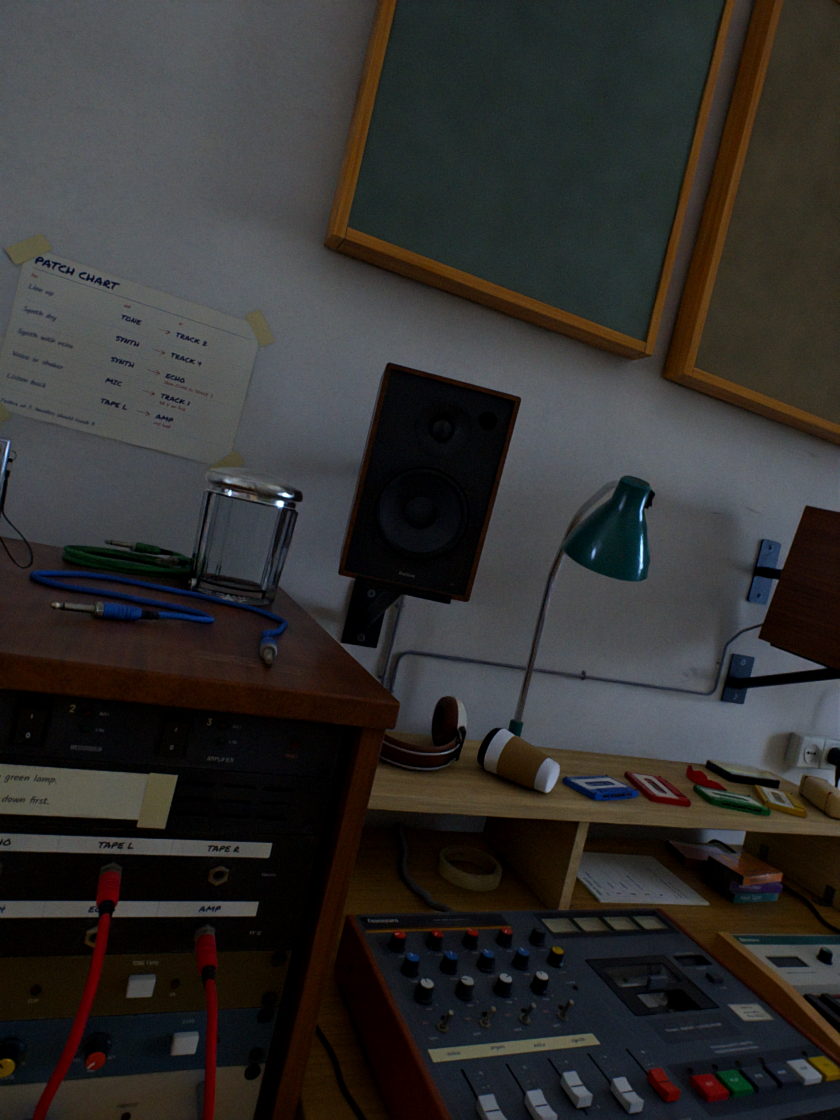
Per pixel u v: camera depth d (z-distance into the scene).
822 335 1.295
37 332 0.888
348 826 0.508
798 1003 0.767
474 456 0.832
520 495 1.173
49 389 0.899
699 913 1.070
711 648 1.367
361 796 0.509
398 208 0.977
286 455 1.022
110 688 0.430
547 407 1.173
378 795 0.825
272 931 0.507
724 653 1.372
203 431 0.974
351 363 1.042
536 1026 0.626
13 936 0.443
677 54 1.116
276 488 0.767
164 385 0.949
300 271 1.001
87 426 0.920
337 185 0.986
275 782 0.496
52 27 0.859
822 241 1.271
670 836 1.381
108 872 0.449
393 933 0.694
